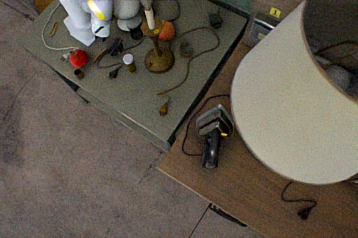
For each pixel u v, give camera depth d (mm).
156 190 1641
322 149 352
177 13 1125
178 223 1566
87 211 1610
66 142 1776
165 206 1605
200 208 1591
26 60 2036
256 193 761
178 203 1608
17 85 1958
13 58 2053
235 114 489
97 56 1048
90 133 1791
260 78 400
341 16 438
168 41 1075
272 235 716
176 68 1029
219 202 757
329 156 359
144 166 1698
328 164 376
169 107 975
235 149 810
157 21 845
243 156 801
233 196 761
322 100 298
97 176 1687
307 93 312
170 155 813
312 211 732
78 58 998
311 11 436
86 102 1846
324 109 303
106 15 911
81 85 1025
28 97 1914
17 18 2209
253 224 730
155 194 1633
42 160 1738
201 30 1087
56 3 1191
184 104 976
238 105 476
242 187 769
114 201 1627
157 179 1665
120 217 1591
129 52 1066
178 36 1076
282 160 423
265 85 387
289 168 428
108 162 1716
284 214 734
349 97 267
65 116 1844
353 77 717
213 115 634
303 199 746
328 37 531
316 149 358
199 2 1142
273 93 370
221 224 1552
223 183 776
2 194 1663
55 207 1624
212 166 694
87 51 1079
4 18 2223
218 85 887
